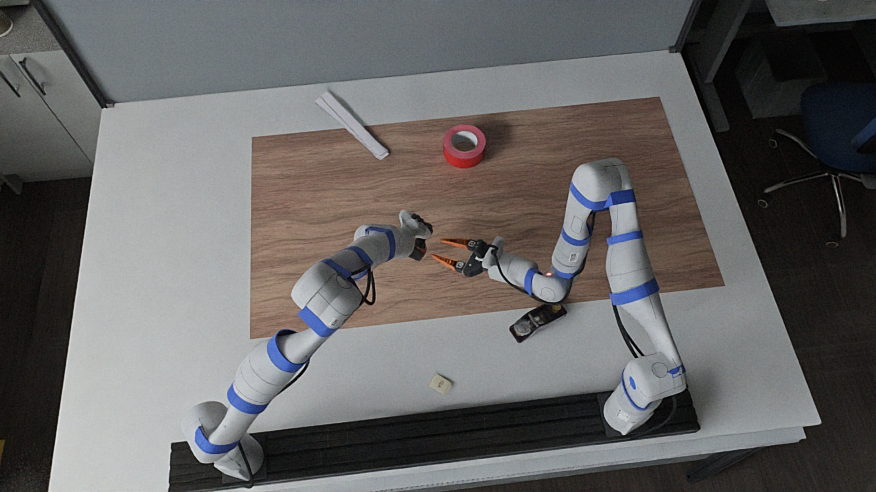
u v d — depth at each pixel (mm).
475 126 2176
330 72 2231
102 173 2112
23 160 2945
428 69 2271
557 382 1785
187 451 1675
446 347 1834
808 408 1745
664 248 1964
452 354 1824
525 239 1983
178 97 2249
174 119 2206
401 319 1872
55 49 2381
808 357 2738
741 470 2539
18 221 3082
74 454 1714
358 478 1679
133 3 1910
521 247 1971
